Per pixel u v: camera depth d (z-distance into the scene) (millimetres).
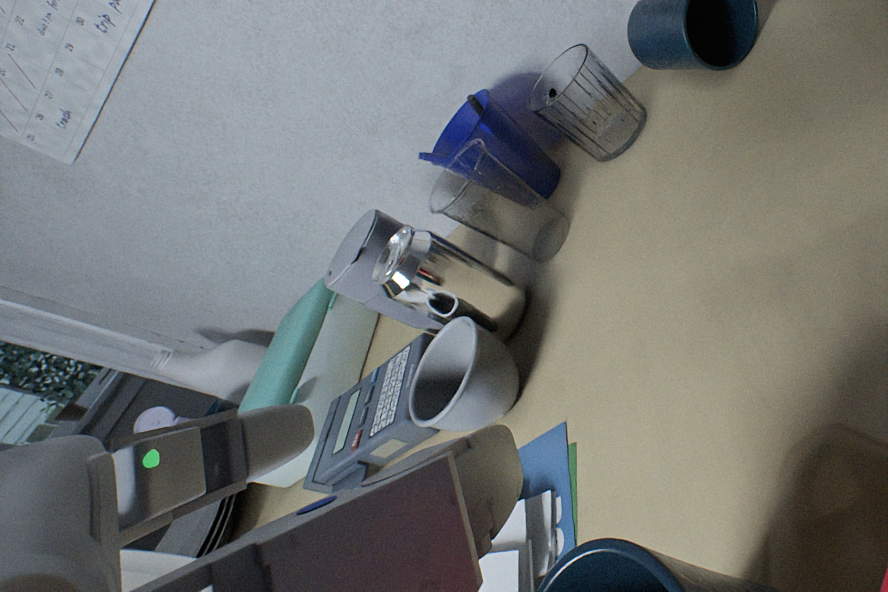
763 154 340
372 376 517
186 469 140
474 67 540
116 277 712
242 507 701
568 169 537
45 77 511
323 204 651
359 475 464
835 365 233
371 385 511
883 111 289
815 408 229
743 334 277
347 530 86
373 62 528
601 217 441
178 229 661
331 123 573
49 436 2172
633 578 167
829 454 215
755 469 233
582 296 400
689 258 338
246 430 165
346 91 548
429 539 94
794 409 235
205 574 79
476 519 113
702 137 399
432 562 93
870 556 188
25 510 73
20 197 610
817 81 341
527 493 326
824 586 193
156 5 476
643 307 344
